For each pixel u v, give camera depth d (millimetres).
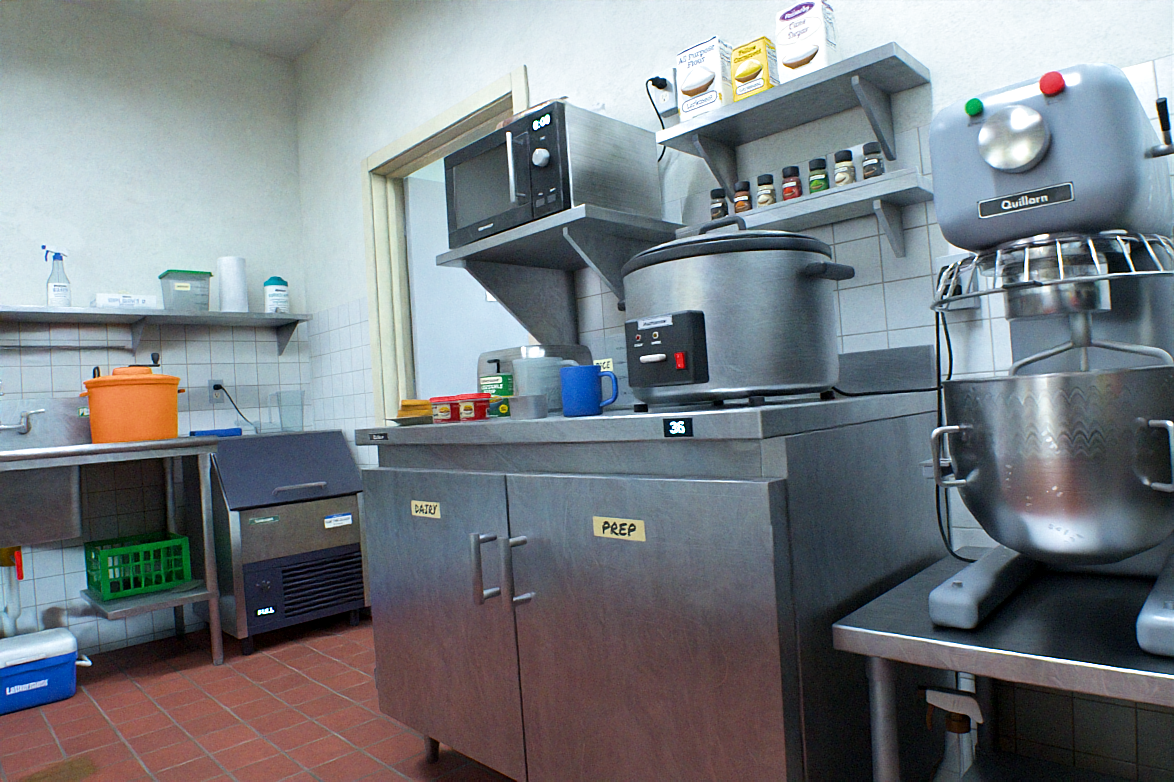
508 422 1441
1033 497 938
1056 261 984
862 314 1686
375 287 3254
